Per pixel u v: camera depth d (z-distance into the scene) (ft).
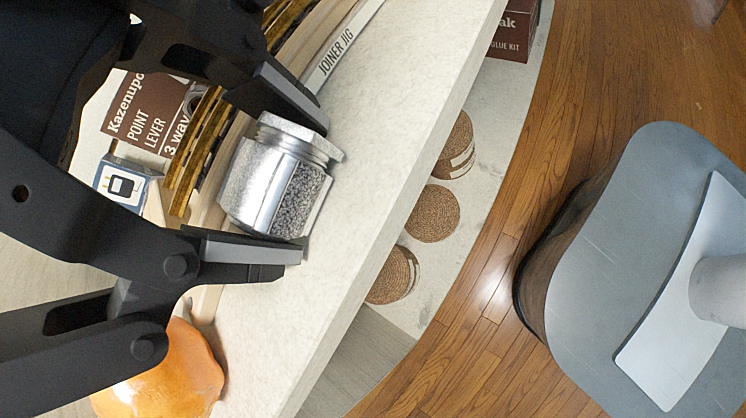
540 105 1.847
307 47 0.291
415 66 0.263
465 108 1.813
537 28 1.624
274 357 0.251
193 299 0.315
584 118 1.606
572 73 1.720
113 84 0.505
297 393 0.246
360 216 0.243
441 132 0.260
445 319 1.825
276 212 0.195
